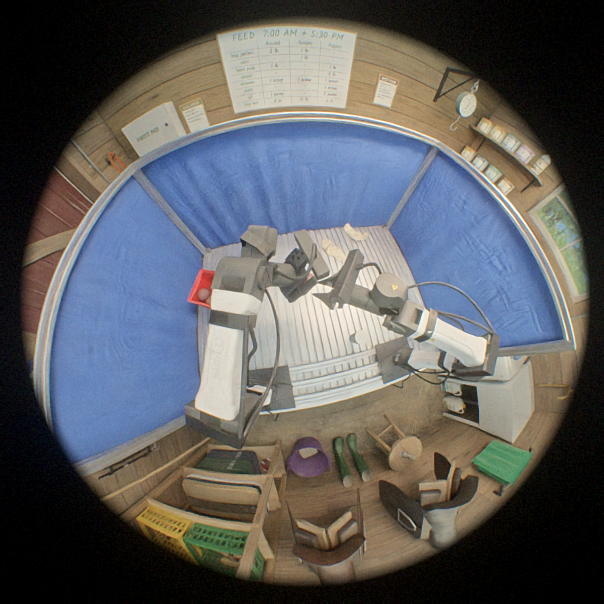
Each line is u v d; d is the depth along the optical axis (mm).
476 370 189
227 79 309
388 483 425
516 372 509
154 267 430
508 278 269
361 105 550
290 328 683
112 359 217
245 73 303
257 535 216
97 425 111
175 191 425
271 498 548
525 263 200
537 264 160
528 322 203
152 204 393
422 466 624
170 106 312
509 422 378
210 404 152
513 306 259
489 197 257
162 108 278
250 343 656
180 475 542
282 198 627
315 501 582
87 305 170
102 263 215
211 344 171
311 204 695
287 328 689
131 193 278
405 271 800
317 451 1011
